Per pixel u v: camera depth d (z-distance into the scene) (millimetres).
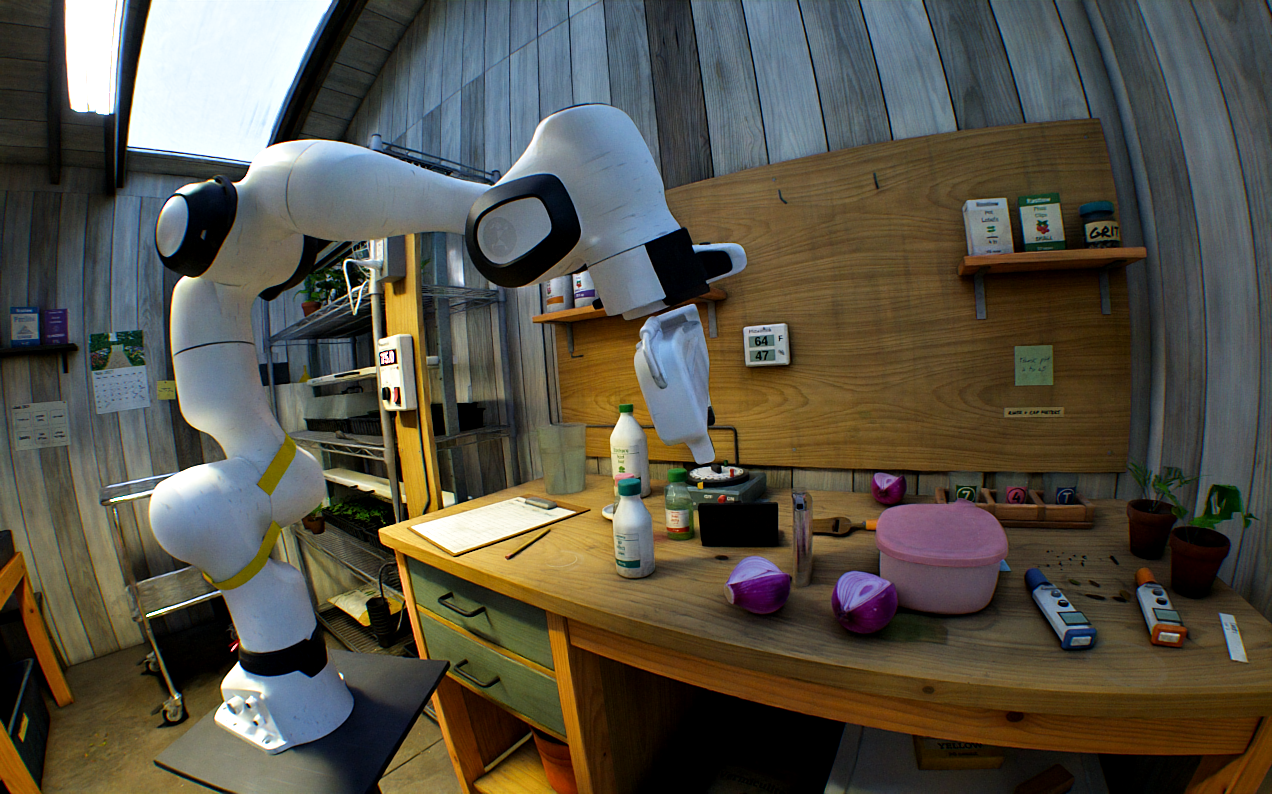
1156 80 379
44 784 585
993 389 742
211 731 422
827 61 826
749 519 678
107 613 1390
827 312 909
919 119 750
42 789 565
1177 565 318
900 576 447
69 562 1267
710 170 1024
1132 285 573
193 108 1456
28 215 1066
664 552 709
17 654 964
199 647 1588
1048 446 689
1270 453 270
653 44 1049
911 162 764
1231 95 240
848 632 432
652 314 1143
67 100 958
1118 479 623
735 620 490
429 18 1595
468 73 1468
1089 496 659
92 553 1370
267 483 465
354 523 1706
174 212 329
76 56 456
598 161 321
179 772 338
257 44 1387
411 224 453
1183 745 212
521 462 1505
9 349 1014
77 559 1302
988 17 618
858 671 376
